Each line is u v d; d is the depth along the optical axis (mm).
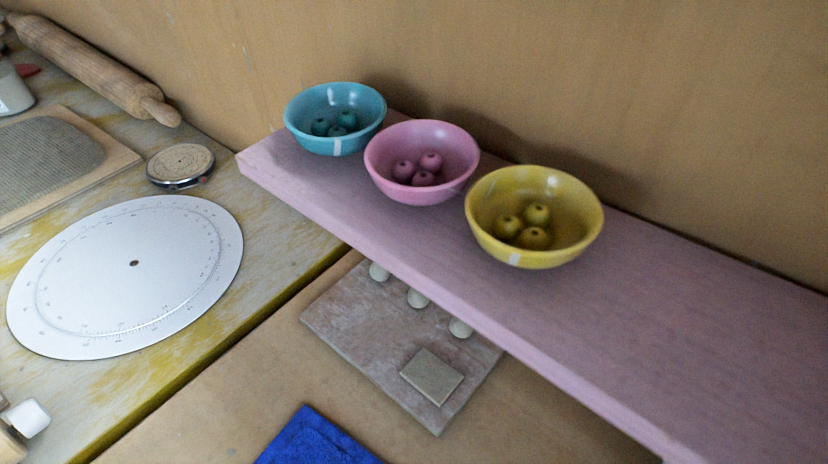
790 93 238
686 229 306
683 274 284
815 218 261
